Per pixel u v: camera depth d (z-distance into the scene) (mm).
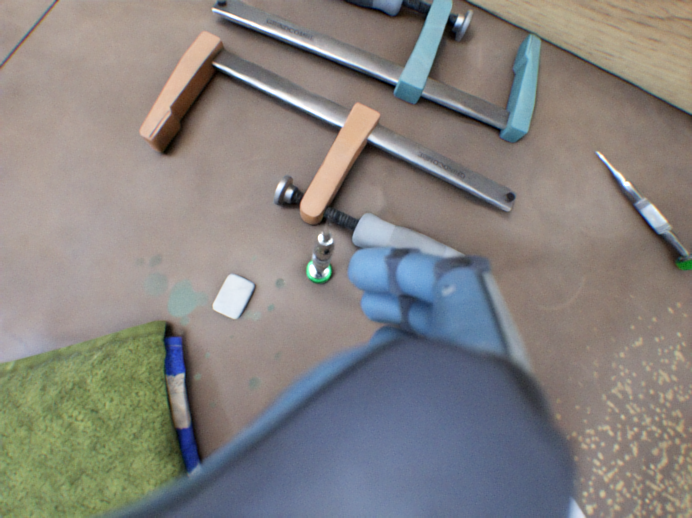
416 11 280
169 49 256
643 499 232
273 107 257
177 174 237
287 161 249
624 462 235
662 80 293
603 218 275
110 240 222
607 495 229
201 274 225
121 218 226
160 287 220
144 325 202
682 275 274
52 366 187
